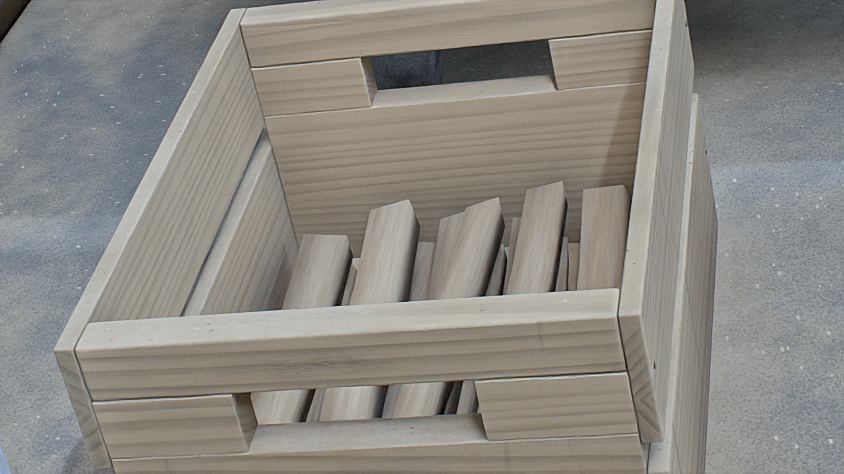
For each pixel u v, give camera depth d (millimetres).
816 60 1218
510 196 1074
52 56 1441
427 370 783
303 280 1042
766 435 920
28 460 1015
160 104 1339
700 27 1285
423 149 1069
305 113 1071
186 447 823
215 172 994
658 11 968
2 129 1353
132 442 826
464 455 800
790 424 924
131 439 826
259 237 1051
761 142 1147
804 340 977
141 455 829
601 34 1019
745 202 1095
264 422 941
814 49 1230
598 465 791
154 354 802
